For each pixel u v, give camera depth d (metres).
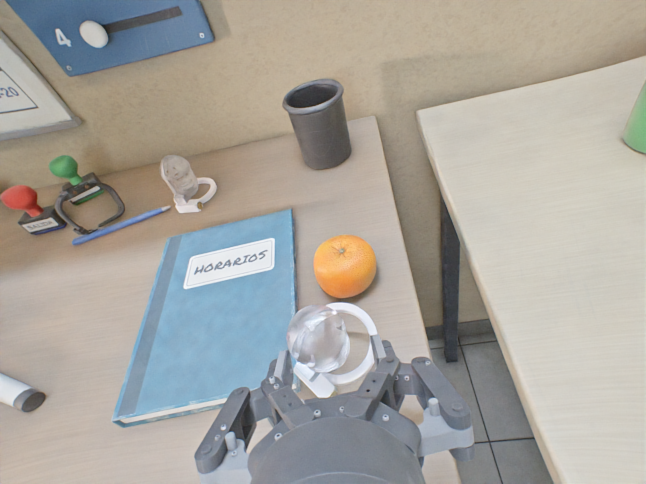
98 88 0.574
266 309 0.366
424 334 0.332
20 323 0.457
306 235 0.452
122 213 0.562
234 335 0.353
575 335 0.304
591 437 0.257
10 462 0.341
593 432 0.259
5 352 0.430
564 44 0.549
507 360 0.315
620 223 0.367
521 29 0.533
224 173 0.590
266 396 0.229
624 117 0.471
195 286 0.409
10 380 0.383
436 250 0.849
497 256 0.371
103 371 0.382
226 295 0.390
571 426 0.263
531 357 0.299
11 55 0.532
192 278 0.418
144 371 0.348
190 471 0.298
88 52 0.524
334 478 0.126
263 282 0.391
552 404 0.274
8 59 0.536
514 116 0.523
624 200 0.384
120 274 0.478
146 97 0.585
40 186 0.697
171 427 0.326
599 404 0.269
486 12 0.516
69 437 0.342
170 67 0.555
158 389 0.332
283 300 0.369
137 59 0.531
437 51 0.550
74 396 0.369
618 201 0.385
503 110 0.539
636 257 0.339
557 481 0.254
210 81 0.571
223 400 0.324
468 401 0.982
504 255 0.370
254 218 0.467
